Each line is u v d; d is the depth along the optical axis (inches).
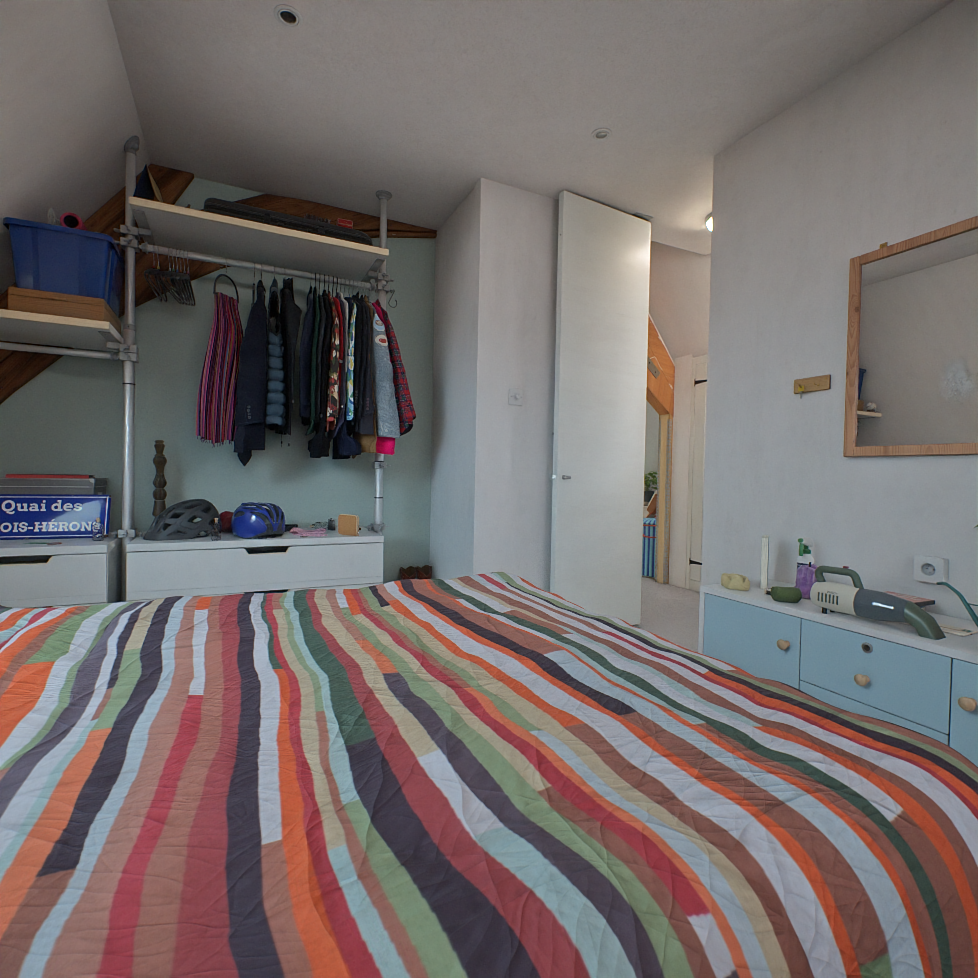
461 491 115.13
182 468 109.19
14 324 83.60
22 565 81.41
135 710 30.87
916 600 64.88
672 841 21.05
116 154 92.97
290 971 15.30
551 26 70.42
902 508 69.85
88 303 84.80
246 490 114.54
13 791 23.17
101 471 103.23
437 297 130.10
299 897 17.99
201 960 15.74
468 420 112.12
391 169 104.53
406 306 128.96
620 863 19.73
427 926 16.65
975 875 23.05
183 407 108.99
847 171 76.60
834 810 23.36
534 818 22.43
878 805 24.03
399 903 17.52
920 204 68.38
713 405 97.54
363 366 104.79
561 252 110.32
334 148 98.09
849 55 74.19
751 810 23.10
